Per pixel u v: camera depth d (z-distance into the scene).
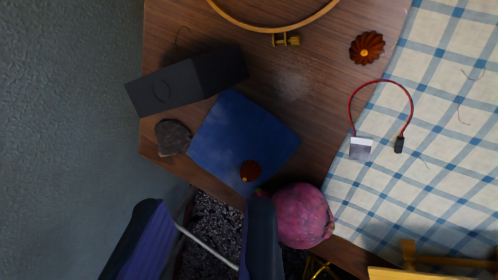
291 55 0.269
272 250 0.102
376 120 0.262
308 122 0.293
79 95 0.599
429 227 0.290
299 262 1.515
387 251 0.325
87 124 0.656
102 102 0.667
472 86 0.220
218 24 0.285
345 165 0.297
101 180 0.798
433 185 0.268
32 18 0.451
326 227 0.276
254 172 0.335
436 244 0.295
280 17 0.257
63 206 0.708
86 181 0.743
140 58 0.716
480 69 0.214
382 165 0.280
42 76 0.508
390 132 0.262
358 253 0.345
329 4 0.226
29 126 0.529
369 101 0.257
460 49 0.213
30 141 0.545
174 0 0.293
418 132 0.252
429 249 0.301
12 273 0.656
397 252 0.320
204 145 0.366
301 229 0.273
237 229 1.605
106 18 0.574
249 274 0.094
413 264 0.295
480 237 0.272
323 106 0.278
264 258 0.098
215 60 0.244
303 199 0.280
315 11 0.243
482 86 0.218
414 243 0.299
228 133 0.342
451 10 0.205
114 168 0.828
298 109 0.291
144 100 0.256
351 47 0.239
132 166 0.910
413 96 0.241
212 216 1.645
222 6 0.274
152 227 0.118
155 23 0.316
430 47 0.220
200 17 0.290
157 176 1.103
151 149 0.419
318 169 0.314
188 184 1.467
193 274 2.045
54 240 0.735
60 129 0.595
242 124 0.326
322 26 0.246
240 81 0.276
